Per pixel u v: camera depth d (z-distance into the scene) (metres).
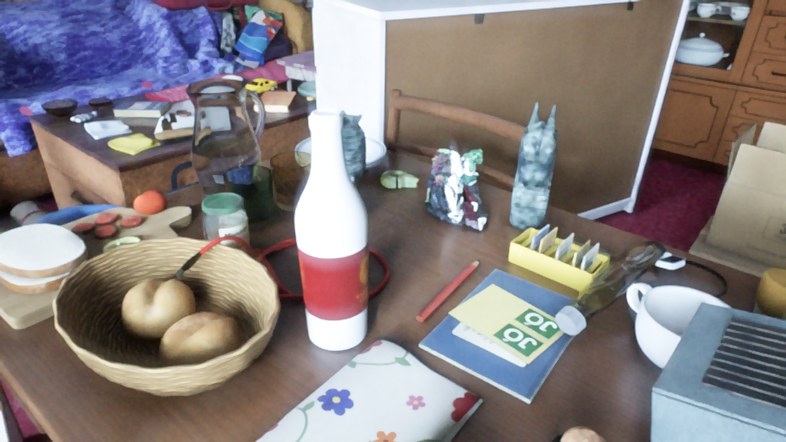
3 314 0.684
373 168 1.132
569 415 0.578
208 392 0.593
